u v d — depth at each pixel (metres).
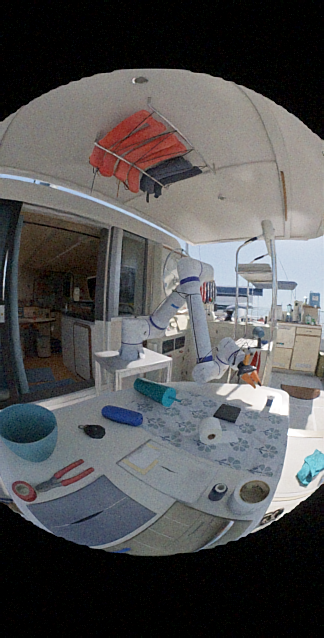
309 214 1.205
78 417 0.539
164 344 2.160
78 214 1.462
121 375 1.059
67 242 2.440
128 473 0.318
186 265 0.923
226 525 0.113
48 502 0.156
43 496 0.170
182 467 0.341
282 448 0.323
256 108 0.293
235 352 0.820
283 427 0.423
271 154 0.674
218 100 0.355
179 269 0.947
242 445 0.395
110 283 1.798
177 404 0.689
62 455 0.336
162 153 0.827
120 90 0.332
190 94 0.355
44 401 1.271
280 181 0.912
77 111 0.448
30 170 0.905
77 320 2.231
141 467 0.342
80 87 0.218
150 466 0.348
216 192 1.400
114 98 0.399
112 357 1.277
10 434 0.292
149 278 2.328
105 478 0.280
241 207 1.580
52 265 3.797
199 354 0.862
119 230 1.828
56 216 1.410
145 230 2.199
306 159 0.512
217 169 1.037
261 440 0.394
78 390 1.639
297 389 1.801
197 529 0.129
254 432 0.445
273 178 0.935
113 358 1.256
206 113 0.497
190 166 0.935
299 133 0.296
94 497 0.218
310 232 1.579
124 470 0.327
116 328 1.966
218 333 2.225
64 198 1.316
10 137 0.411
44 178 1.054
